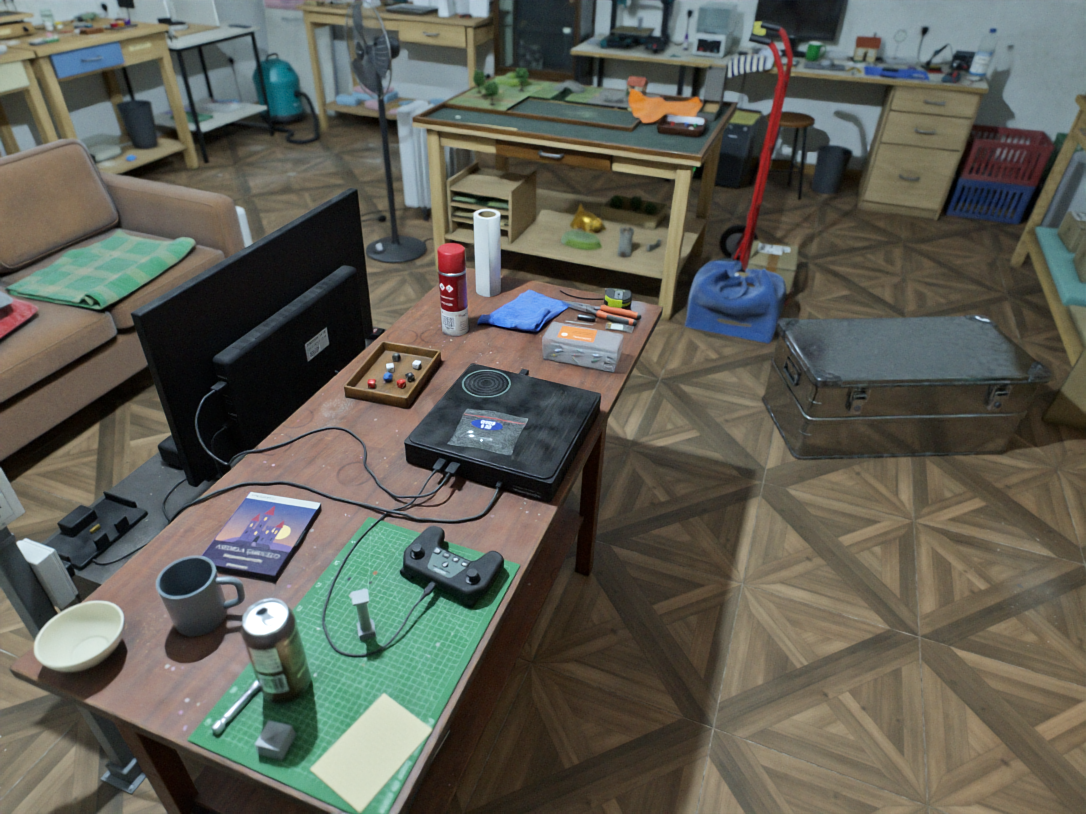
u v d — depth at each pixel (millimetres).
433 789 1405
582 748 1721
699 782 1663
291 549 1210
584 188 4773
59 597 1324
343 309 1878
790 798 1639
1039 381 2432
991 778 1688
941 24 4372
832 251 4041
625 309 1922
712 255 3970
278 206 4408
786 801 1634
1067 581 2166
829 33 4472
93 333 2450
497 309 1907
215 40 4837
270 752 932
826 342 2571
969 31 4342
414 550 1165
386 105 5643
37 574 1286
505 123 3256
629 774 1674
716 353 3155
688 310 3284
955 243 4159
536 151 3159
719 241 4123
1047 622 2045
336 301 1839
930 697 1849
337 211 1825
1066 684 1889
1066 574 2188
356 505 1314
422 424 1423
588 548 2072
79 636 1068
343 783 912
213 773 1422
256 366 1609
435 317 1872
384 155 3623
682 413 2798
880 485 2489
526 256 3912
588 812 1605
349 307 1903
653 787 1652
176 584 1096
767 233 4228
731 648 1951
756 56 4300
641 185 4840
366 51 3314
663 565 2180
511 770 1676
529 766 1684
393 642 1080
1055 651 1969
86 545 1526
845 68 4307
